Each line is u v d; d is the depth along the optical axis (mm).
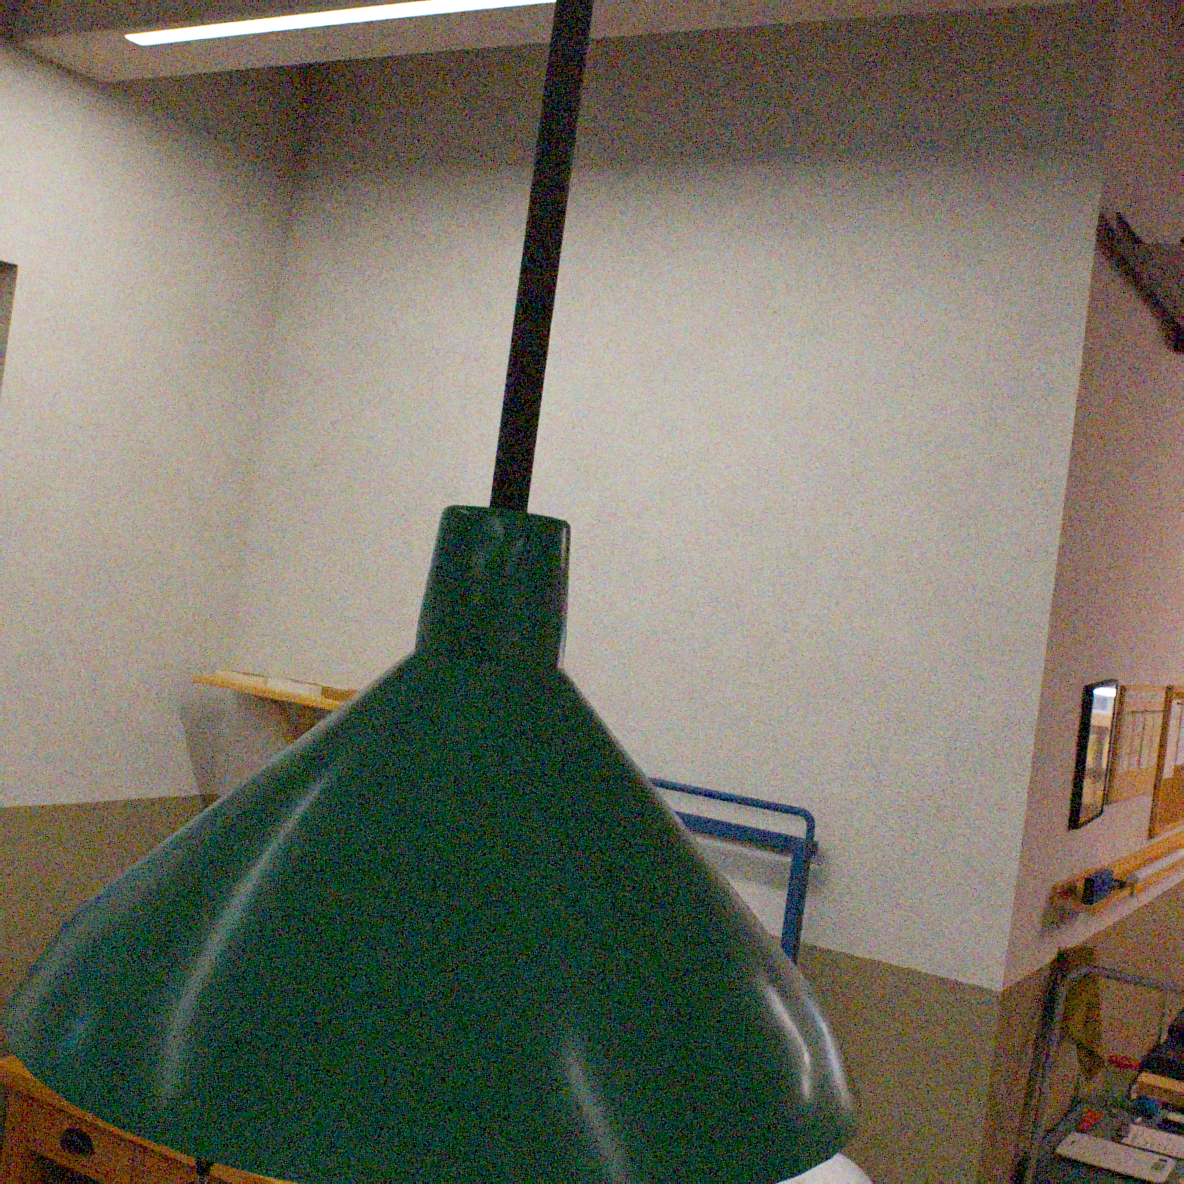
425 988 484
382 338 3728
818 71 3187
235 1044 473
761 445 3192
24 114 3195
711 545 3234
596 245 3435
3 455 3246
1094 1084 3752
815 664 3096
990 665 2914
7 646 3307
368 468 3720
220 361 3762
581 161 3472
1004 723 2892
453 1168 451
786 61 3227
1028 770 2863
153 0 2930
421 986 485
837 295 3130
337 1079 462
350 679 3701
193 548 3752
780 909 3095
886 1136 2948
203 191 3653
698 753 3214
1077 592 3031
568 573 611
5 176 3172
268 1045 471
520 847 529
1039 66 2948
